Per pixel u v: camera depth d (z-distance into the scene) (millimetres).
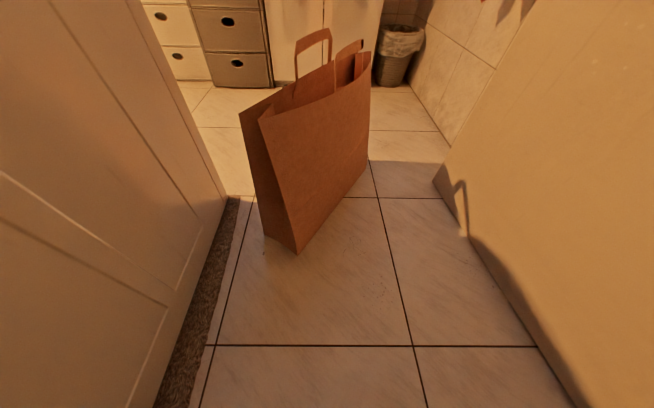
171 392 438
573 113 405
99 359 316
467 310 553
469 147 654
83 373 294
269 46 1271
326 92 589
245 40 1192
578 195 406
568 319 435
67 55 270
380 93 1383
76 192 282
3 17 214
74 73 278
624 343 360
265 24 1155
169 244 464
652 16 310
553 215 449
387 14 1407
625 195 348
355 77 624
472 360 485
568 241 427
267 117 357
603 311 383
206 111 1189
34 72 239
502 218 563
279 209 577
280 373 464
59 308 265
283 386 450
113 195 334
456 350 497
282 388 448
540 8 446
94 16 299
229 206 751
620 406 370
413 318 539
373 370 470
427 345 503
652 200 321
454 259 645
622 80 342
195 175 556
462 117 937
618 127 350
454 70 996
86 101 293
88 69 295
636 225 339
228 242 660
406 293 578
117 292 343
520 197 513
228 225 701
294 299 562
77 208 284
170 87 457
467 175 669
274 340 503
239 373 462
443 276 610
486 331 523
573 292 424
